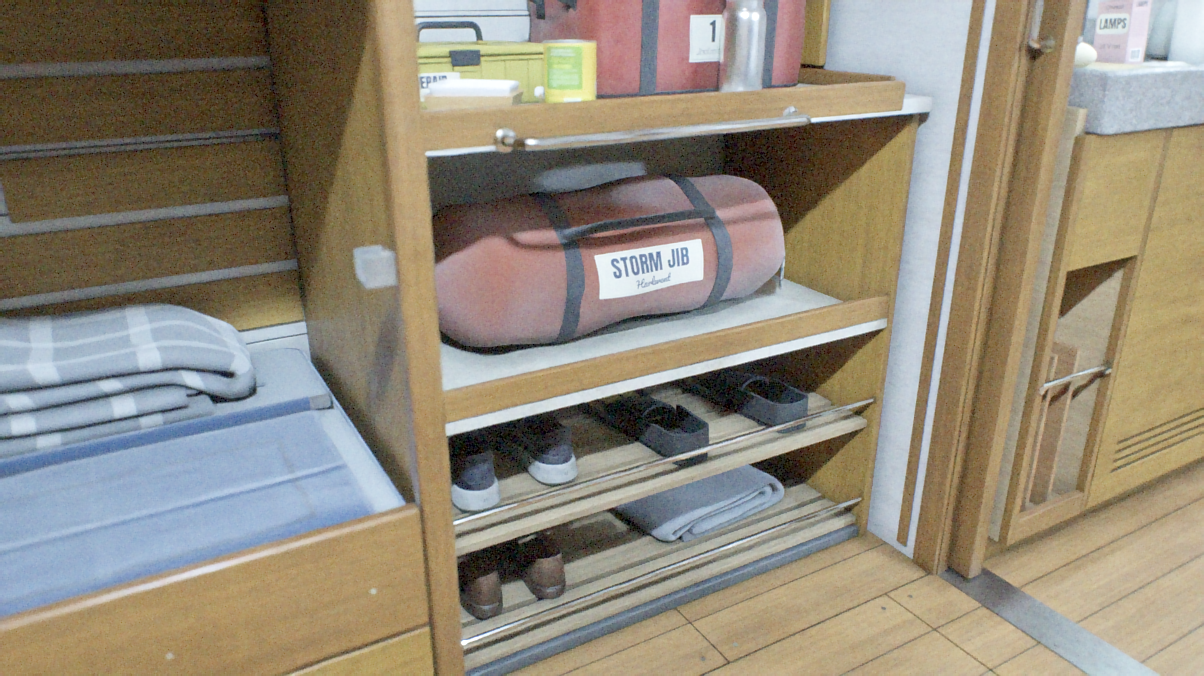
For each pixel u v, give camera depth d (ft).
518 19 5.429
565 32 4.803
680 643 4.987
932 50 4.881
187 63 4.604
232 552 3.222
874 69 5.265
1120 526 6.072
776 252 5.248
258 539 3.287
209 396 4.520
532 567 5.121
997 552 5.750
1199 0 6.121
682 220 4.792
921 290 5.259
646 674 4.758
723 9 4.863
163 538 3.309
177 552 3.206
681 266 4.973
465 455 5.081
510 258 4.422
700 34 4.840
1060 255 4.794
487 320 4.495
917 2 4.910
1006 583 5.469
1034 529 5.569
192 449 3.963
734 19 4.625
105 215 4.635
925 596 5.370
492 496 4.677
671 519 5.639
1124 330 5.354
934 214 5.073
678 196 5.169
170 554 3.195
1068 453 5.823
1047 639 4.987
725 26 4.678
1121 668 4.766
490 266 4.398
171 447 3.971
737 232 5.100
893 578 5.539
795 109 4.365
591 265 4.685
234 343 4.636
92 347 4.191
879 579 5.530
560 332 4.813
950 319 5.070
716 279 5.089
